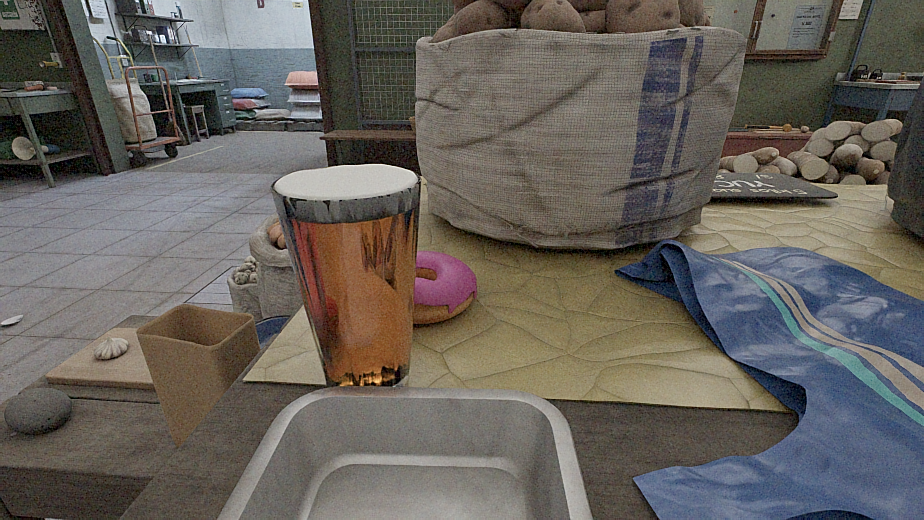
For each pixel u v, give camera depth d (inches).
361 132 147.95
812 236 23.44
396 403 10.22
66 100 159.09
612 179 18.43
